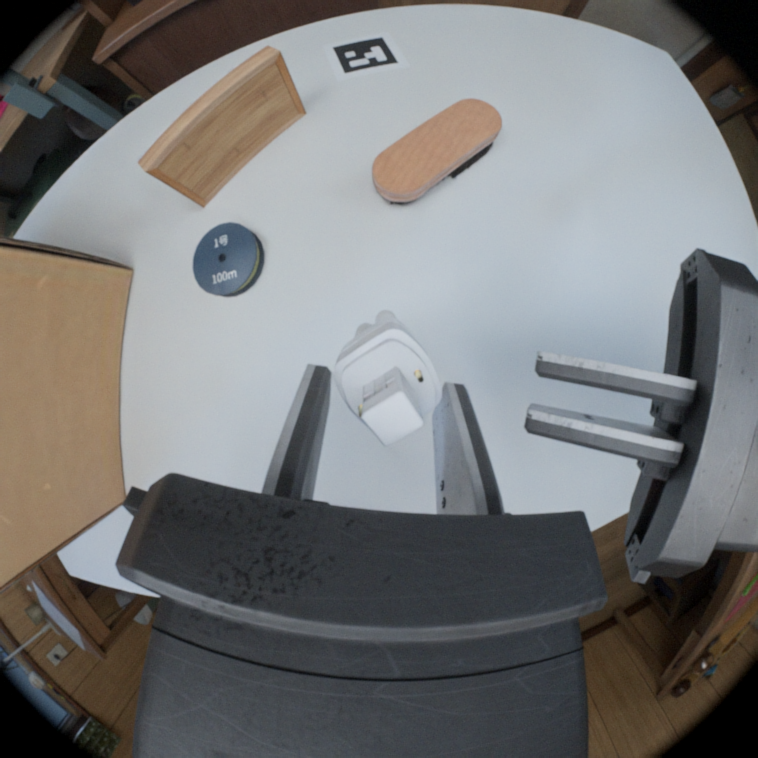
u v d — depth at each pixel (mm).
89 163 260
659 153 223
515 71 226
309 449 79
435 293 268
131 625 997
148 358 289
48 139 394
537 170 245
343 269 269
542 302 263
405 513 54
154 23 162
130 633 954
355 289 271
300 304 275
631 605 1150
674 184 228
